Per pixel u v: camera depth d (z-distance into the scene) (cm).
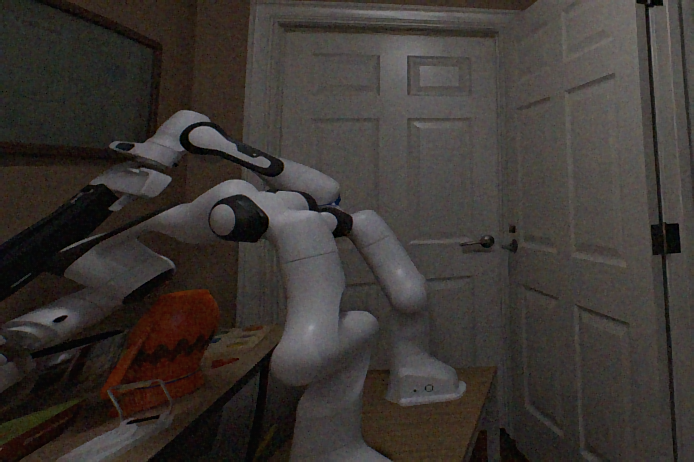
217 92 220.6
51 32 149.0
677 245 146.6
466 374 171.0
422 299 149.3
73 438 116.4
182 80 210.2
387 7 241.8
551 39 200.1
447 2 250.9
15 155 141.9
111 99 166.0
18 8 143.3
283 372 91.8
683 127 151.4
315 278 102.0
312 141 235.6
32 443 114.5
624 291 153.3
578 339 176.6
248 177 217.1
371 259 153.7
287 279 101.9
